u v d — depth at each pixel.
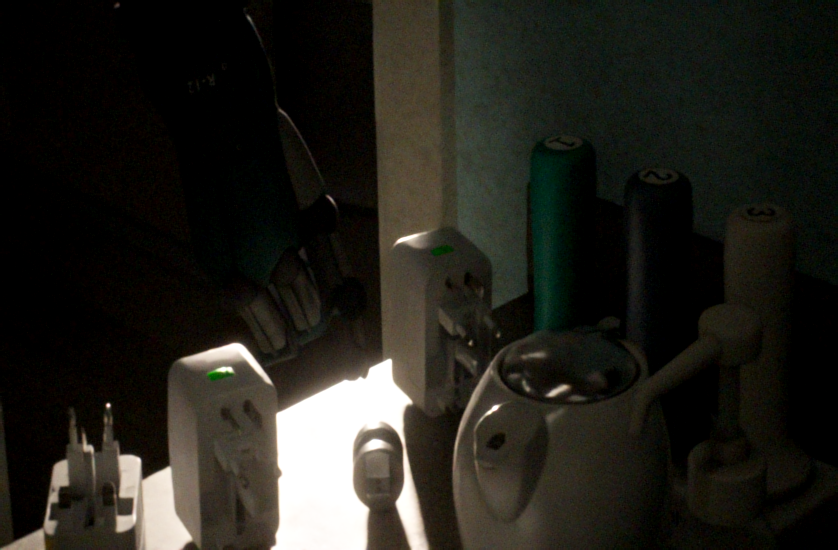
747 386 1.036
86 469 1.024
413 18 1.383
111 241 4.245
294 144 0.980
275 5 2.880
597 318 1.310
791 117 1.184
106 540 1.006
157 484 1.148
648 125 1.268
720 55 1.214
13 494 3.338
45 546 1.009
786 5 1.170
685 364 0.826
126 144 4.738
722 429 0.858
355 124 2.775
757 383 1.034
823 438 1.169
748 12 1.192
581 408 0.937
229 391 1.054
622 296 1.290
